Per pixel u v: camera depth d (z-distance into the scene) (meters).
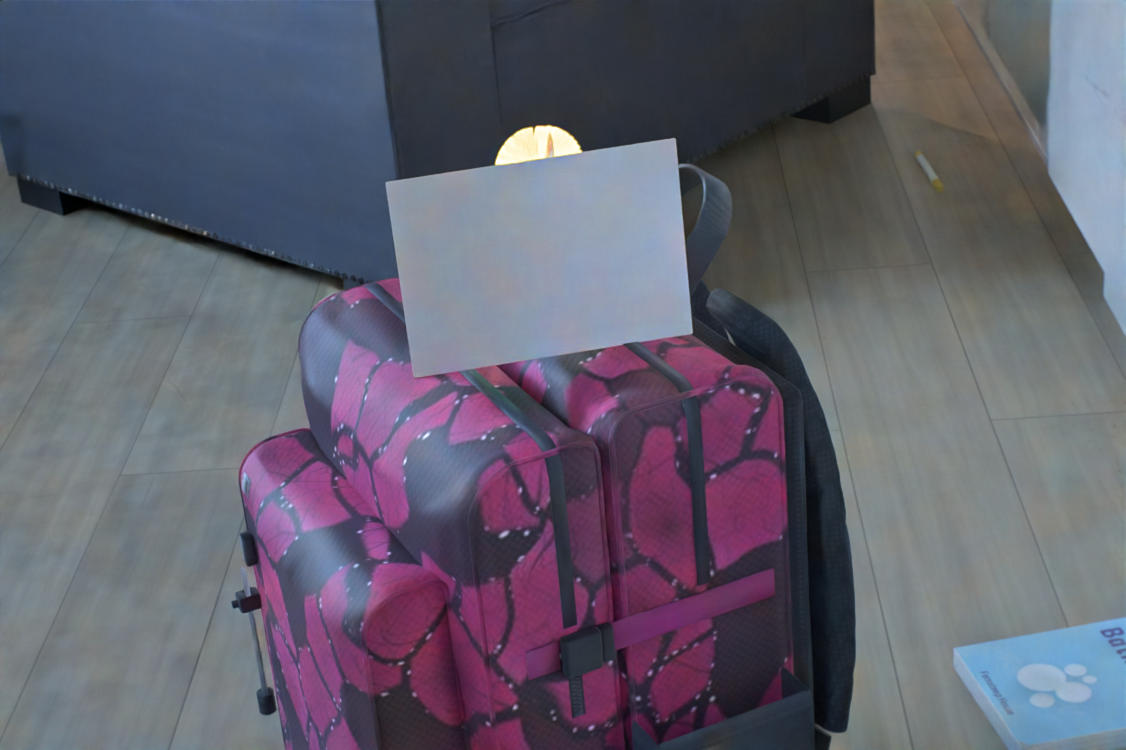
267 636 1.449
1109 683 1.577
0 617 1.870
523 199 1.217
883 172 2.676
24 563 1.957
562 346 1.255
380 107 2.238
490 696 1.219
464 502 1.170
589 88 2.462
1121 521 1.828
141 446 2.160
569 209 1.223
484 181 1.210
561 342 1.254
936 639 1.688
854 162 2.720
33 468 2.139
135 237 2.732
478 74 2.317
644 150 1.216
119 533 1.992
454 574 1.202
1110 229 1.913
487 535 1.173
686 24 2.569
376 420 1.289
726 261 2.457
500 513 1.170
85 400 2.279
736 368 1.219
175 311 2.486
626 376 1.225
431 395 1.263
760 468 1.239
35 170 2.823
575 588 1.213
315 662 1.293
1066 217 2.476
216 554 1.936
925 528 1.850
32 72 2.729
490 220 1.220
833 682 1.380
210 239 2.698
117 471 2.113
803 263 2.428
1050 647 1.629
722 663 1.283
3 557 1.971
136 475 2.101
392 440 1.268
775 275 2.404
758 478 1.241
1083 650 1.621
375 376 1.314
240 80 2.401
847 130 2.837
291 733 1.425
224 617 1.831
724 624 1.272
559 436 1.184
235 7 2.354
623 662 1.261
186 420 2.207
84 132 2.692
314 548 1.285
